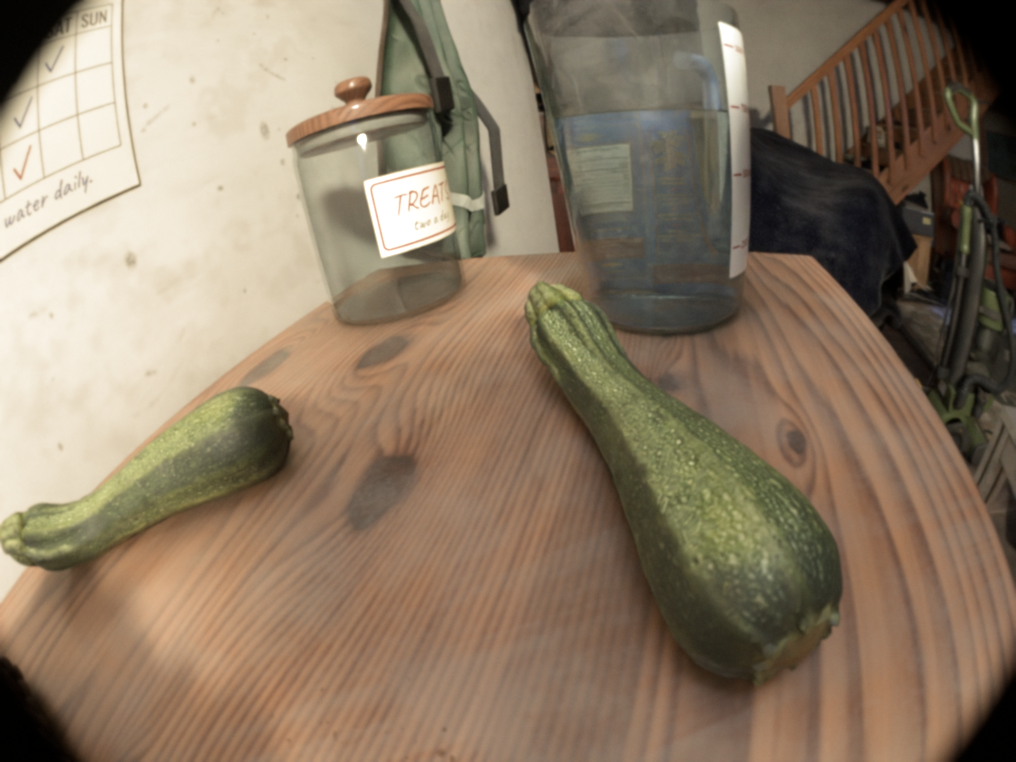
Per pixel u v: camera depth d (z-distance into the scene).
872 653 0.065
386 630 0.103
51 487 0.158
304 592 0.115
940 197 1.976
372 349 0.261
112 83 0.151
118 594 0.111
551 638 0.096
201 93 0.232
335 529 0.137
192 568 0.125
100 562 0.125
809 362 0.174
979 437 0.869
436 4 0.403
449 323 0.275
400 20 0.363
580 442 0.158
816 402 0.150
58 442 0.167
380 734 0.077
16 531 0.093
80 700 0.065
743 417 0.152
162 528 0.144
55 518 0.111
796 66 2.185
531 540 0.124
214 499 0.151
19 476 0.134
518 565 0.117
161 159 0.218
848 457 0.122
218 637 0.100
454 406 0.192
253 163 0.303
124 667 0.084
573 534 0.123
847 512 0.104
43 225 0.138
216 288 0.290
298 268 0.373
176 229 0.246
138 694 0.076
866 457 0.119
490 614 0.104
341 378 0.234
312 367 0.255
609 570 0.110
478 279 0.345
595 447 0.154
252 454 0.146
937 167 1.898
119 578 0.118
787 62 2.198
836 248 0.747
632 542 0.116
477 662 0.092
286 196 0.346
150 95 0.189
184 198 0.247
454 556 0.122
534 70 1.015
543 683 0.085
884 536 0.091
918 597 0.071
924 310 1.829
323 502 0.150
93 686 0.073
